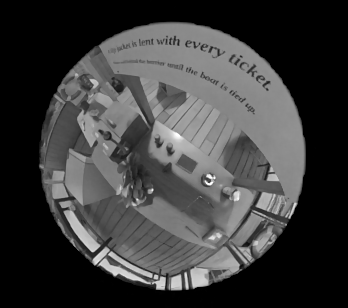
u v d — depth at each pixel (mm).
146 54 75
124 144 372
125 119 343
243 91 62
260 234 465
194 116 1428
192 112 1442
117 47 54
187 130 1389
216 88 87
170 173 462
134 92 250
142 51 68
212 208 424
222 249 974
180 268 893
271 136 70
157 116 1443
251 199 414
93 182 579
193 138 1364
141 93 275
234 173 1260
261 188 212
